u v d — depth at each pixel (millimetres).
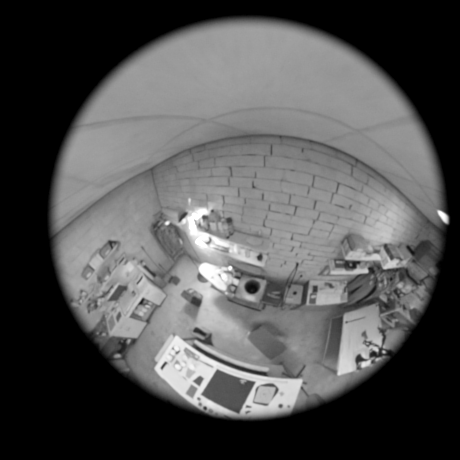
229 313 1573
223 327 1240
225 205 1200
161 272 1992
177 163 1111
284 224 1052
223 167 952
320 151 557
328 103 66
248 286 1374
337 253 953
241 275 1573
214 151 880
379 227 469
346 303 780
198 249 2221
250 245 1147
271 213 1040
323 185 696
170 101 63
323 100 65
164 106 68
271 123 359
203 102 125
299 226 995
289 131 455
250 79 57
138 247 1340
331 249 967
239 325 1318
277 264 1453
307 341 662
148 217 1645
